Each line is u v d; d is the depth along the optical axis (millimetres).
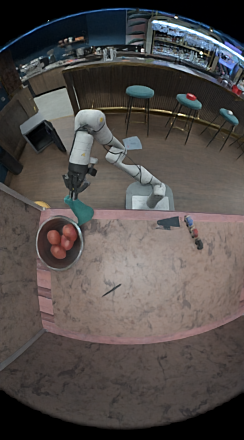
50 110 2029
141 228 708
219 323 557
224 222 715
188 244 688
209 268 654
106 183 1582
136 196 1219
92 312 604
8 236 441
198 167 1656
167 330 572
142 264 667
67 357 364
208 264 660
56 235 614
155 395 136
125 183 1582
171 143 1743
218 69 1174
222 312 577
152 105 1697
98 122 353
